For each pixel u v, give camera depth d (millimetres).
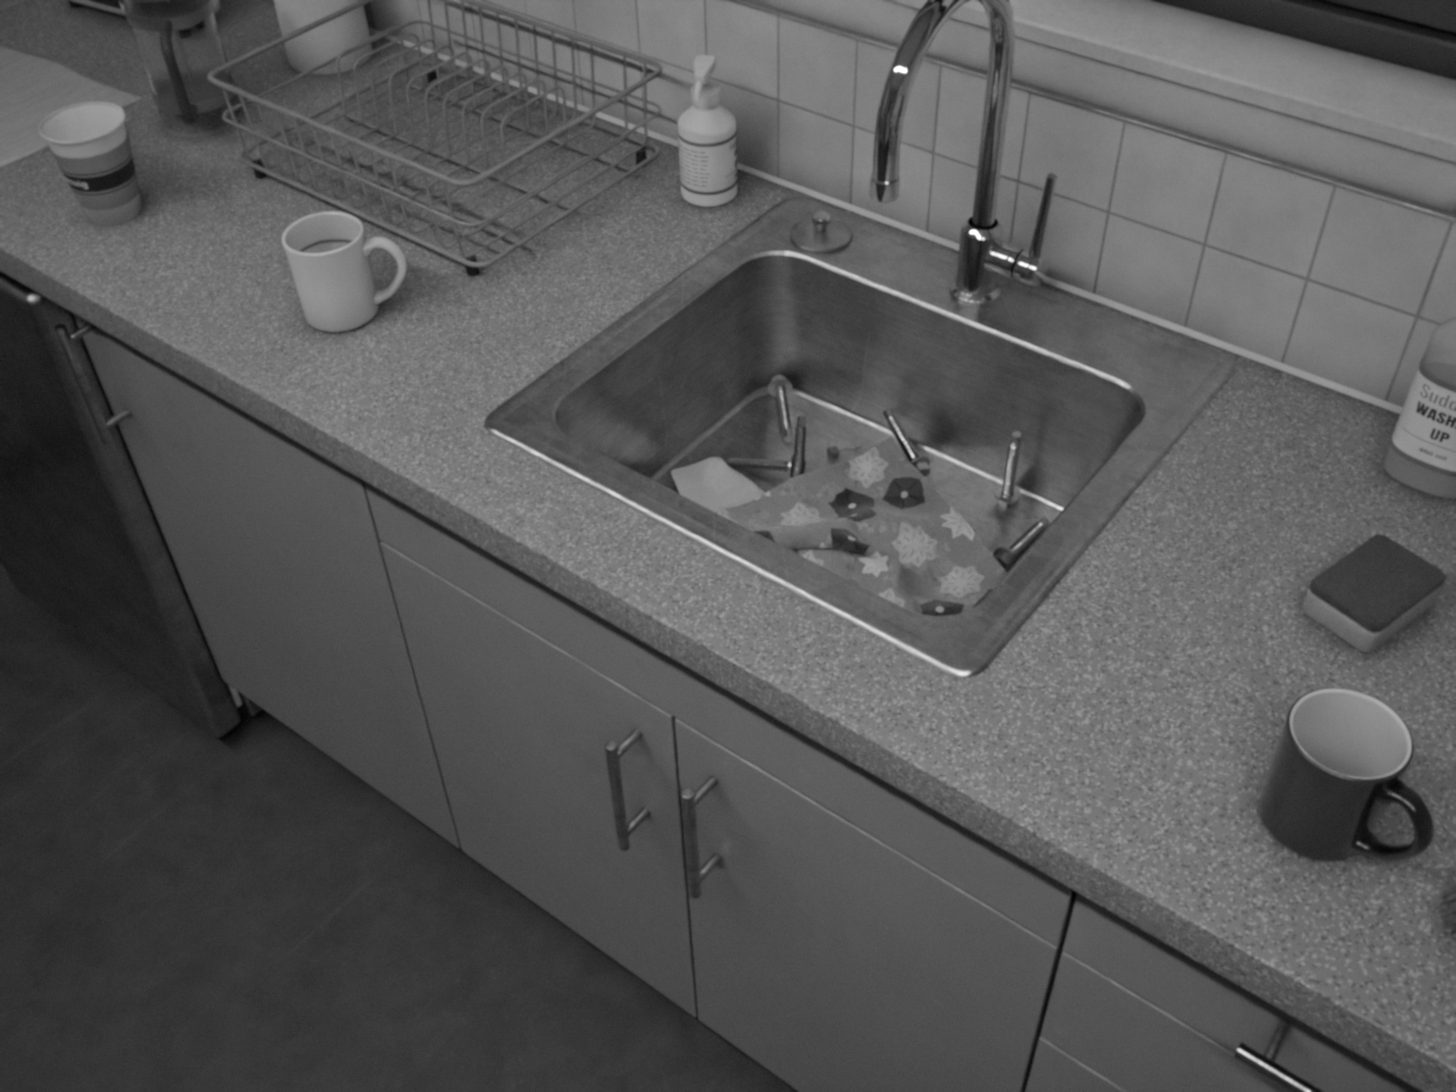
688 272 1529
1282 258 1328
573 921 1809
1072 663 1132
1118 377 1386
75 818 2156
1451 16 1246
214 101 1756
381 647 1685
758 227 1591
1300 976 936
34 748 2253
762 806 1332
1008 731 1085
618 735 1432
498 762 1664
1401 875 988
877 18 1466
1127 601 1178
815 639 1156
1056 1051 1255
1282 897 978
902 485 1517
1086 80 1361
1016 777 1055
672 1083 1840
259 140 1764
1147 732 1082
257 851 2107
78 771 2219
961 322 1463
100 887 2069
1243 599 1177
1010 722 1091
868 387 1590
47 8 2055
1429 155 1204
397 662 1681
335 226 1467
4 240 1614
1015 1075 1326
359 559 1579
